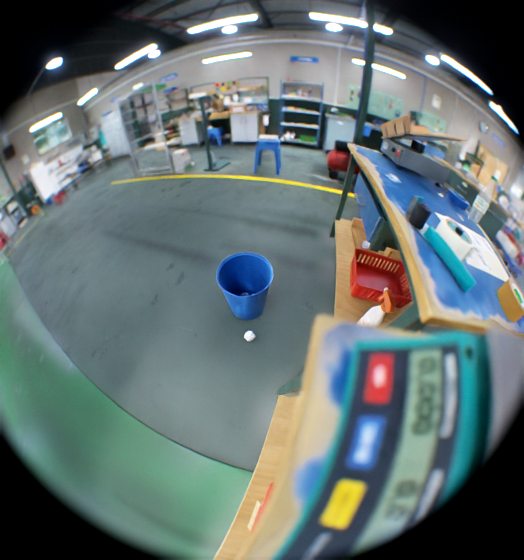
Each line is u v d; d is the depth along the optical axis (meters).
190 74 2.706
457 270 0.202
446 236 0.241
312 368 0.162
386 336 0.173
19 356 0.654
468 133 1.469
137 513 0.251
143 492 0.362
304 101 2.898
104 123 3.577
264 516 0.068
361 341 0.161
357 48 1.412
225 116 2.996
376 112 2.467
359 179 0.704
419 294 0.221
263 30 1.581
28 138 1.794
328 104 2.782
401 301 0.748
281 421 0.541
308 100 2.851
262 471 0.414
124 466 0.441
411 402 0.091
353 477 0.072
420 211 0.274
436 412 0.070
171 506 0.338
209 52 2.179
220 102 3.207
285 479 0.094
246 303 0.820
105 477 0.355
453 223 0.253
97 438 0.504
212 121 3.722
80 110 3.198
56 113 2.307
